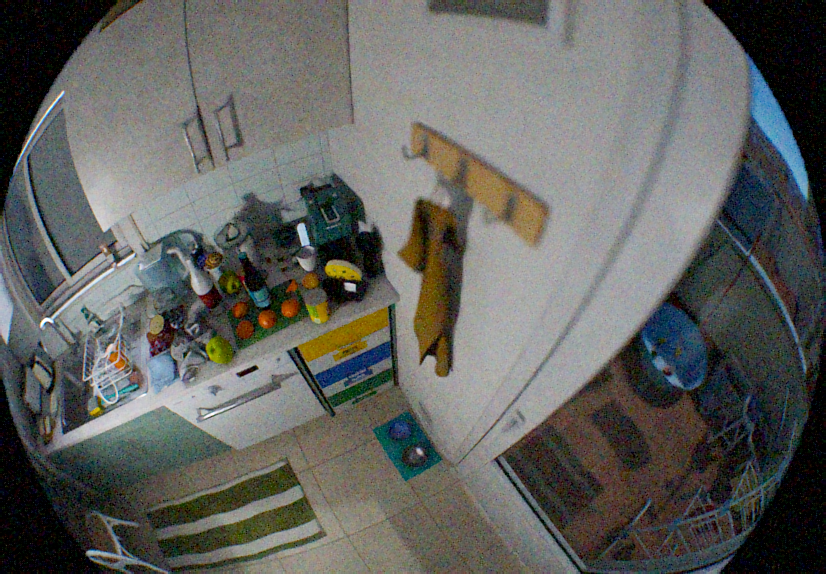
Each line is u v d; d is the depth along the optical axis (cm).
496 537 128.7
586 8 18.4
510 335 63.1
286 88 70.1
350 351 134.8
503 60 34.0
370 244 109.9
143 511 110.1
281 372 117.0
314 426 170.4
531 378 62.2
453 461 150.1
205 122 63.5
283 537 124.3
